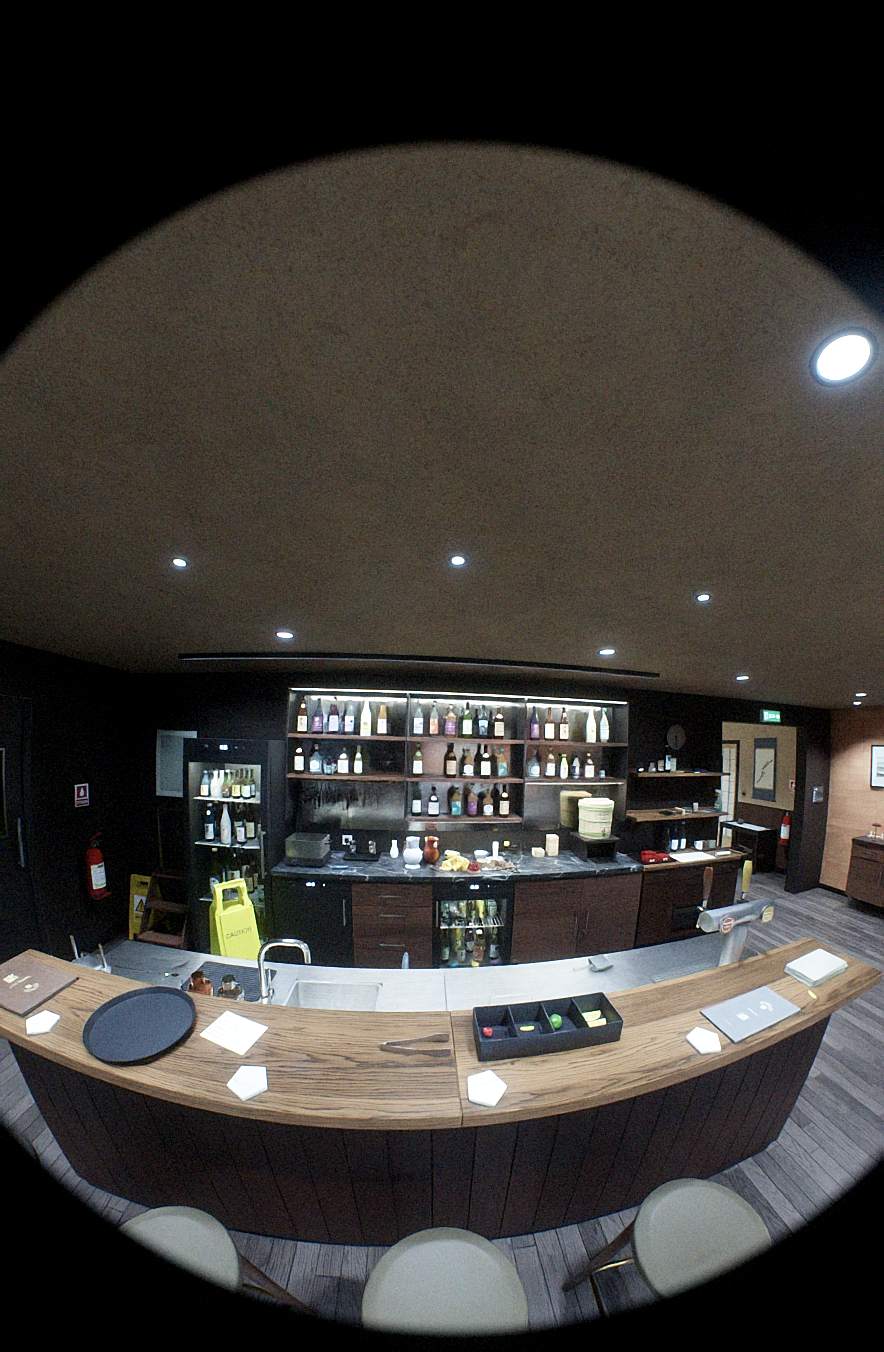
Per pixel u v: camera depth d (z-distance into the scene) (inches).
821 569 29.87
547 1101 21.52
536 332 12.94
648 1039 27.15
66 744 73.67
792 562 30.20
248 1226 22.02
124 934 88.70
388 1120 19.85
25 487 17.13
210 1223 13.50
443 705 111.82
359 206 6.65
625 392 15.95
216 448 19.90
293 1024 28.86
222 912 67.79
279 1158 23.27
